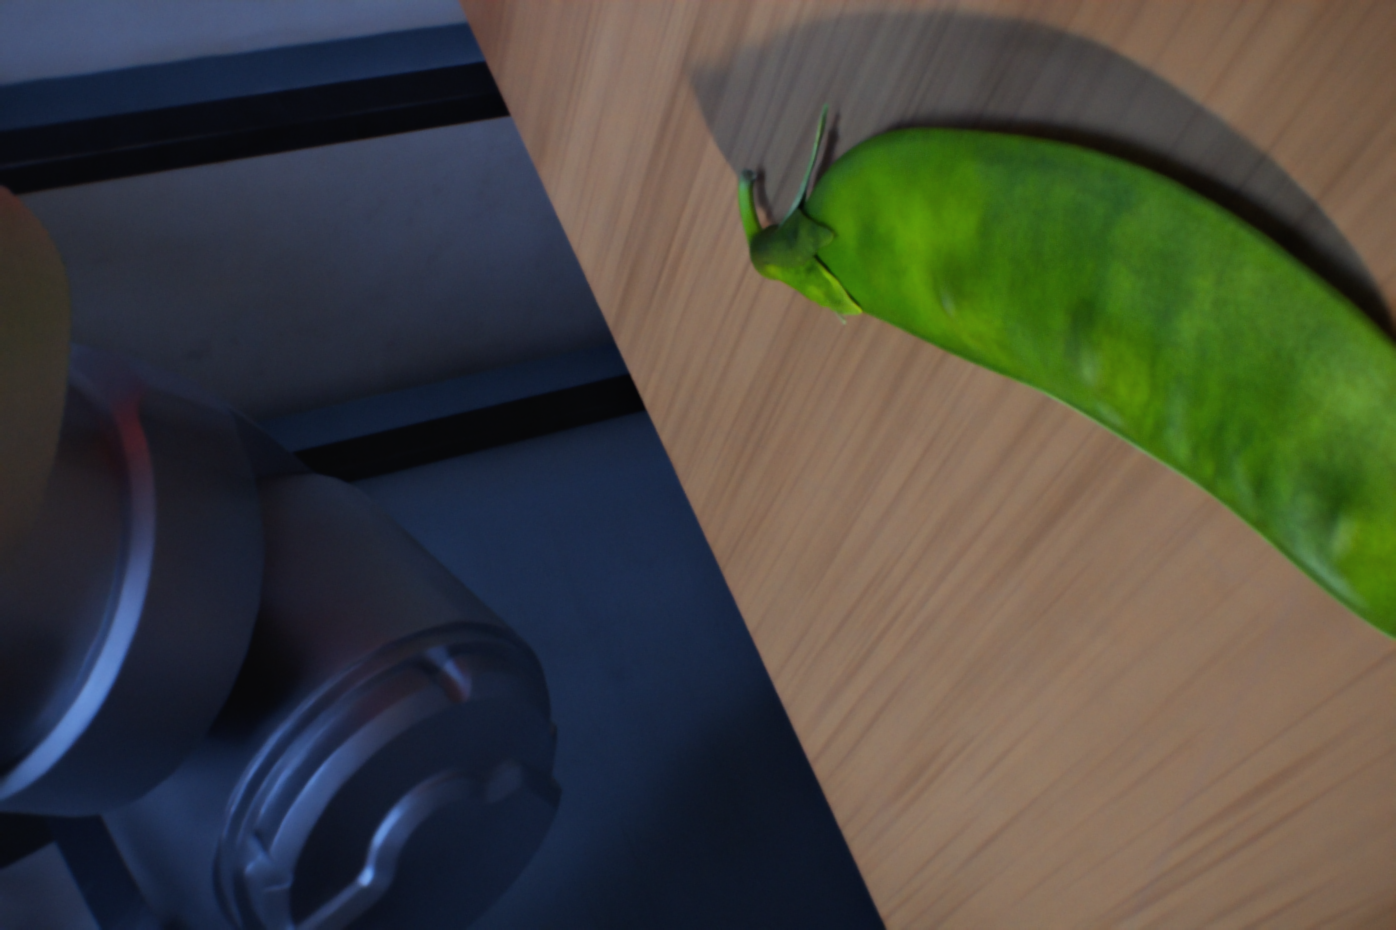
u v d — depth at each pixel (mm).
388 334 1256
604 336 1393
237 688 257
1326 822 117
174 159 891
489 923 1128
